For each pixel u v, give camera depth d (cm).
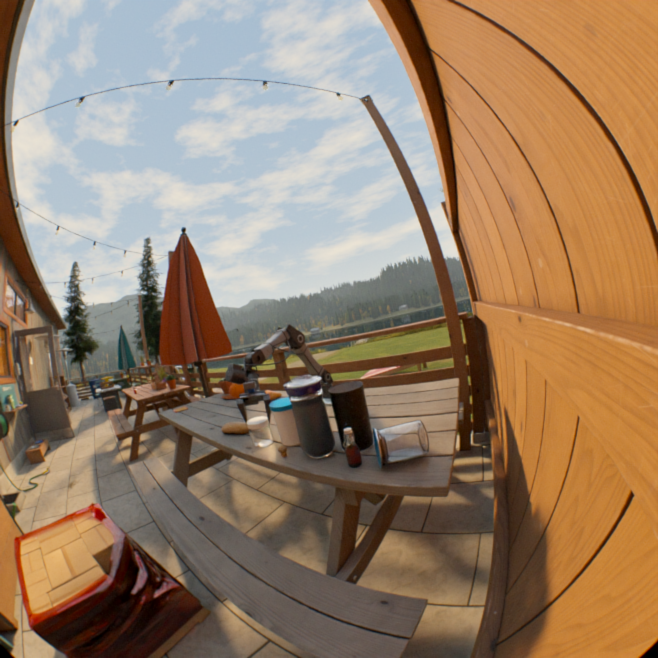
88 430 239.6
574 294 15.6
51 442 147.9
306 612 20.7
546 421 25.4
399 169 140.4
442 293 135.3
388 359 170.0
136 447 176.3
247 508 111.8
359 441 57.9
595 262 10.3
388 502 66.1
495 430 90.7
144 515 84.3
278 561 40.0
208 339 208.9
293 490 132.1
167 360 201.8
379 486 41.4
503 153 21.3
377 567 56.0
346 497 48.4
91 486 93.8
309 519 99.2
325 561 64.7
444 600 27.7
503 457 66.1
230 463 178.8
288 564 38.8
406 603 19.6
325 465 54.4
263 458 62.6
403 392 100.0
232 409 124.9
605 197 6.2
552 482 17.3
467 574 35.9
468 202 64.2
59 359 481.7
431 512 83.1
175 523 52.2
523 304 37.1
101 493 90.5
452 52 13.4
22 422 98.5
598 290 10.6
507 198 28.4
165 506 61.9
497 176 28.3
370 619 17.0
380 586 44.5
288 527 92.9
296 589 28.9
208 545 43.9
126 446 201.3
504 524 35.3
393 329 161.6
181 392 249.5
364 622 16.3
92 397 625.2
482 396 130.3
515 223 29.3
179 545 40.4
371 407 91.9
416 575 45.6
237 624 23.2
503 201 31.0
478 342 136.8
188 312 194.7
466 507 76.1
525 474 32.6
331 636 12.9
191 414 120.8
